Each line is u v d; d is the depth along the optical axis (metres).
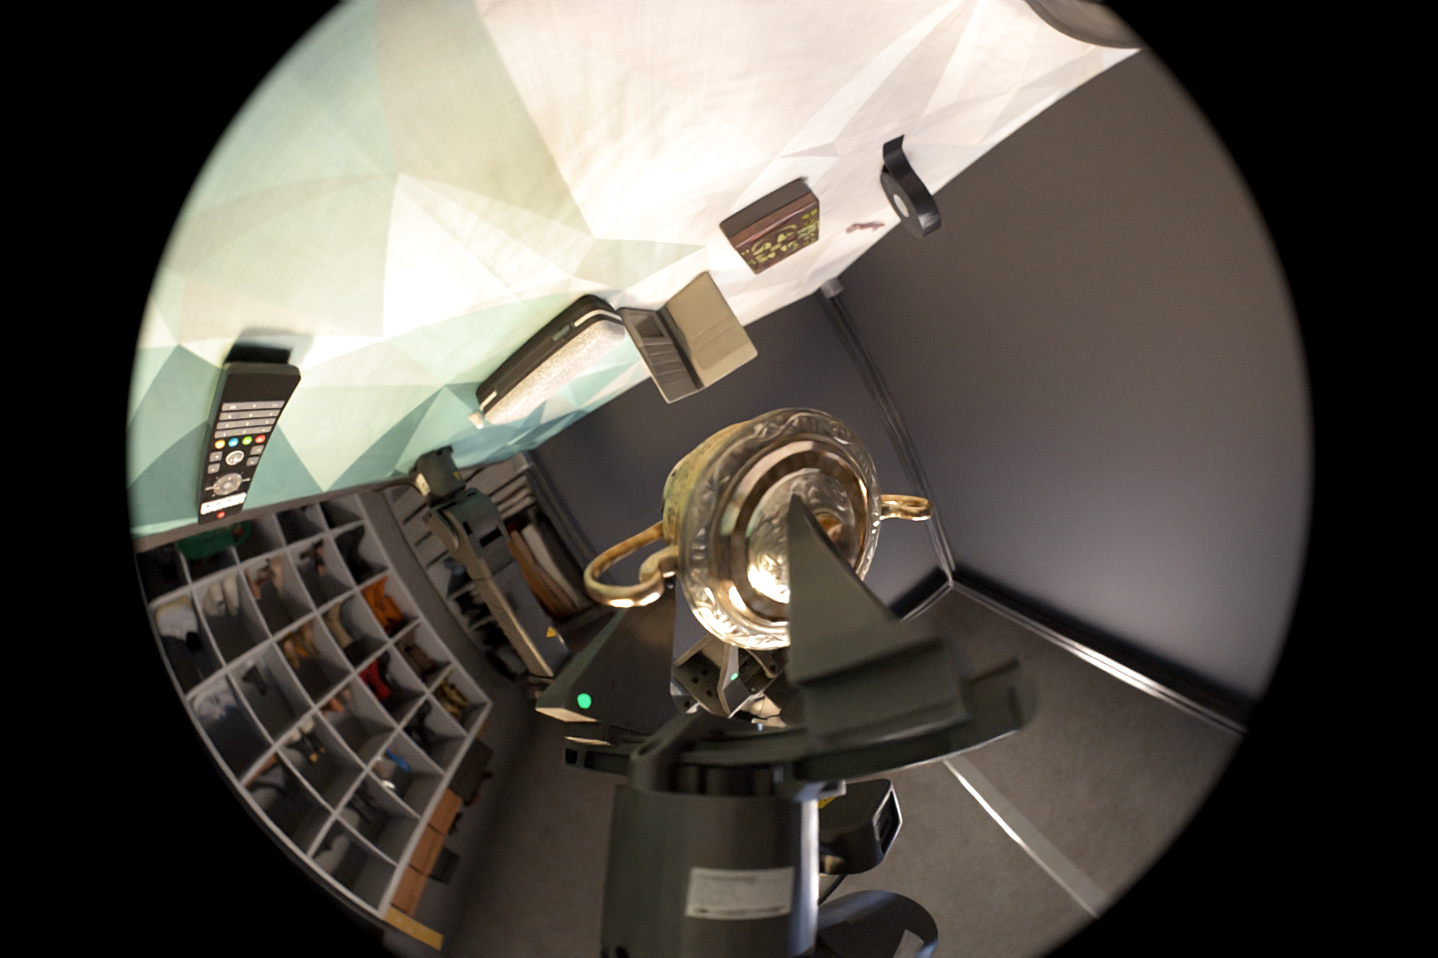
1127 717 0.416
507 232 0.149
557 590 2.289
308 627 0.831
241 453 0.071
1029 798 0.478
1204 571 0.160
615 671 0.121
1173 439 0.211
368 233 0.081
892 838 0.079
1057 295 0.323
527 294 0.221
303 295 0.072
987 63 0.100
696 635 0.885
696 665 0.254
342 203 0.057
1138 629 0.309
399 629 1.586
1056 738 0.597
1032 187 0.257
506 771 1.682
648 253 0.269
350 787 0.460
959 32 0.073
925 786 0.786
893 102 0.159
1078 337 0.322
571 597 2.303
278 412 0.087
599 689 0.112
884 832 0.082
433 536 2.129
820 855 0.070
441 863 0.527
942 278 0.516
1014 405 0.509
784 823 0.054
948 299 0.532
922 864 0.494
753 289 0.564
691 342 0.418
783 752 0.061
